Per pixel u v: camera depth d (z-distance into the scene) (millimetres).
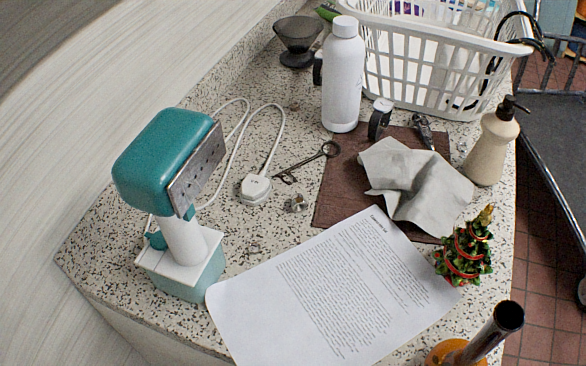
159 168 349
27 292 473
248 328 532
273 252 613
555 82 2558
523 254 1636
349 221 645
